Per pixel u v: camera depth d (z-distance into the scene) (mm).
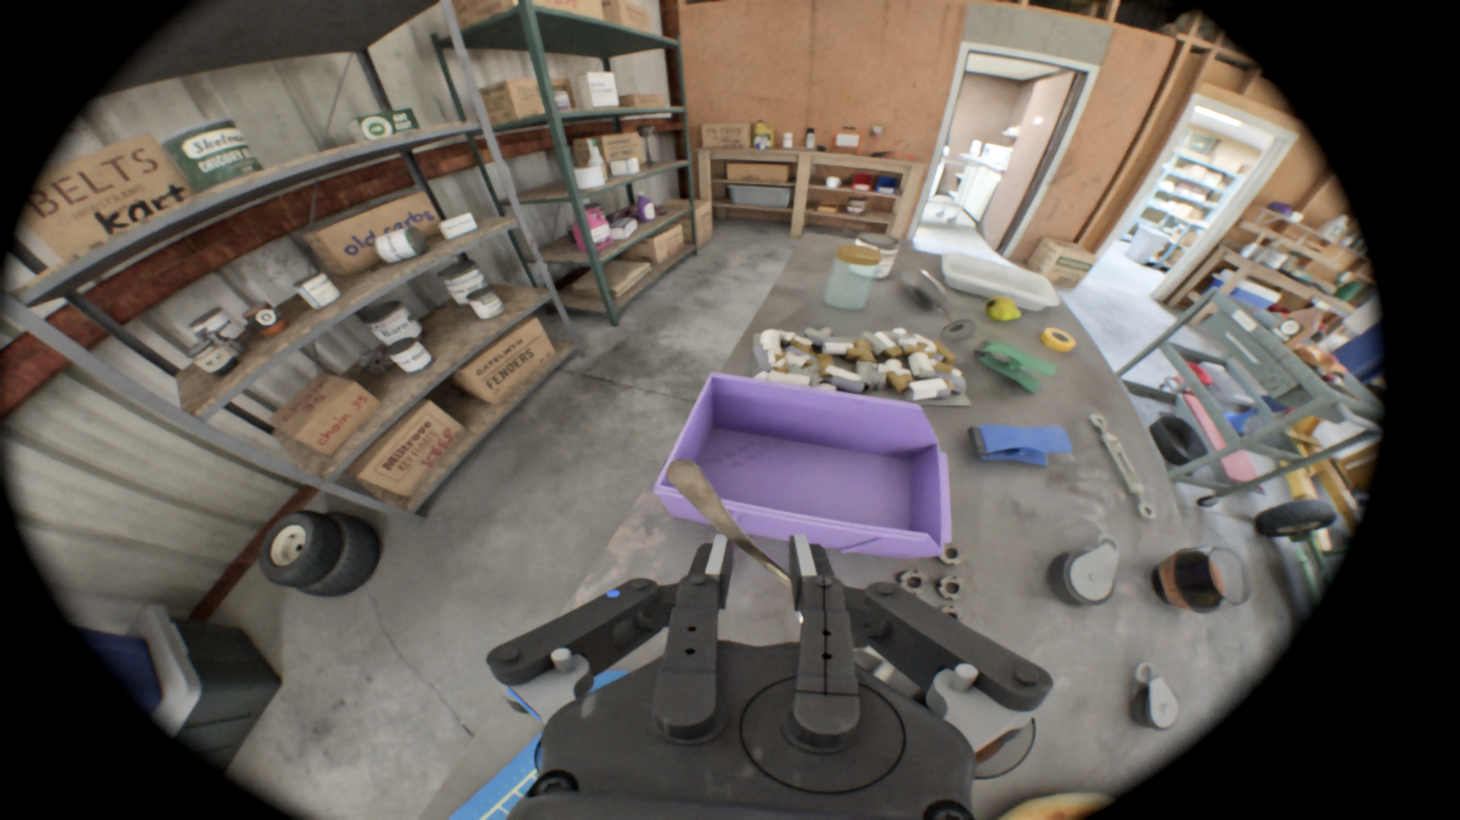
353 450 788
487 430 1284
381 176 1040
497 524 1072
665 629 241
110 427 437
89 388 377
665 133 2711
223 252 587
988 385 427
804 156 2199
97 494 382
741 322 1889
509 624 801
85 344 314
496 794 112
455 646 729
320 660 610
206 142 283
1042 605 204
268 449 963
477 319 1247
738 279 2277
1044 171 1803
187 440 674
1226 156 1666
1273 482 656
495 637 764
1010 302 502
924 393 396
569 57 1447
